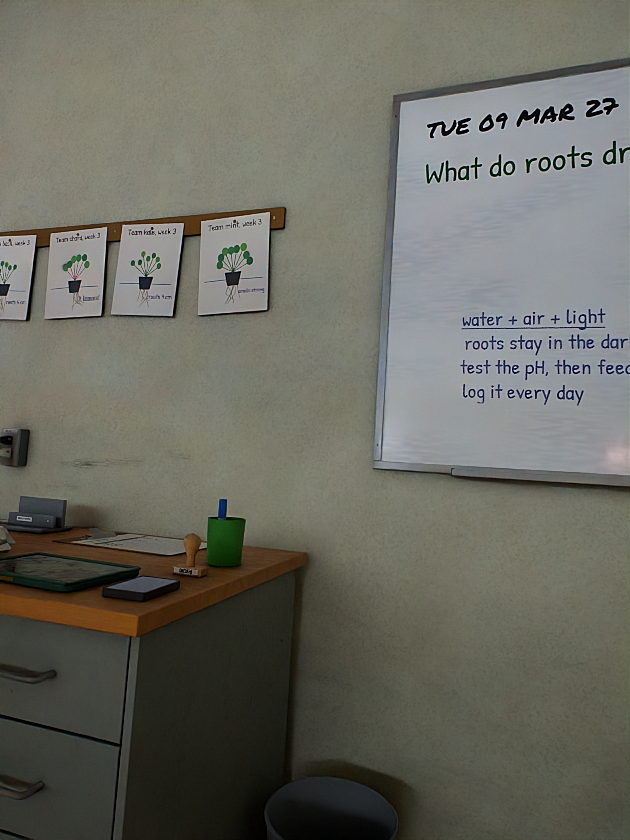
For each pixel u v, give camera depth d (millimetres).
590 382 1292
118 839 783
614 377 1277
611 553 1259
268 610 1244
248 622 1147
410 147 1480
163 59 1777
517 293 1361
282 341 1559
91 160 1831
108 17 1863
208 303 1629
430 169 1458
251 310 1583
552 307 1333
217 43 1719
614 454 1263
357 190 1531
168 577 1030
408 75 1516
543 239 1354
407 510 1408
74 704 826
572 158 1351
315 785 1268
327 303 1528
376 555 1422
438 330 1412
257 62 1668
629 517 1255
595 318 1300
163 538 1495
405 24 1533
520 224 1374
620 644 1238
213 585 986
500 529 1336
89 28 1884
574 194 1342
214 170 1681
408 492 1412
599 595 1259
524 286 1357
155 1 1808
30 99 1938
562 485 1303
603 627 1251
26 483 1791
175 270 1675
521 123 1396
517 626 1305
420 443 1400
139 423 1680
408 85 1514
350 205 1534
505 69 1436
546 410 1315
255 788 1210
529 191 1375
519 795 1272
